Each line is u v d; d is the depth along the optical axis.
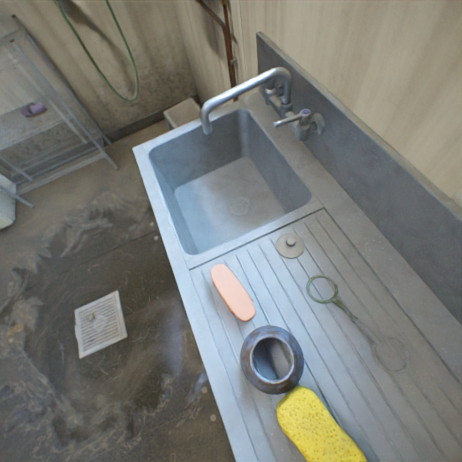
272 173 0.978
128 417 1.363
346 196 0.713
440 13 0.349
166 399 1.367
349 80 0.556
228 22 0.986
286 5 0.645
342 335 0.571
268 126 0.894
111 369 1.492
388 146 0.523
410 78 0.427
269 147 0.899
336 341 0.568
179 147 1.007
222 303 0.655
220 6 1.032
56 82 1.881
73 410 1.432
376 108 0.520
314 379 0.542
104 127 2.296
